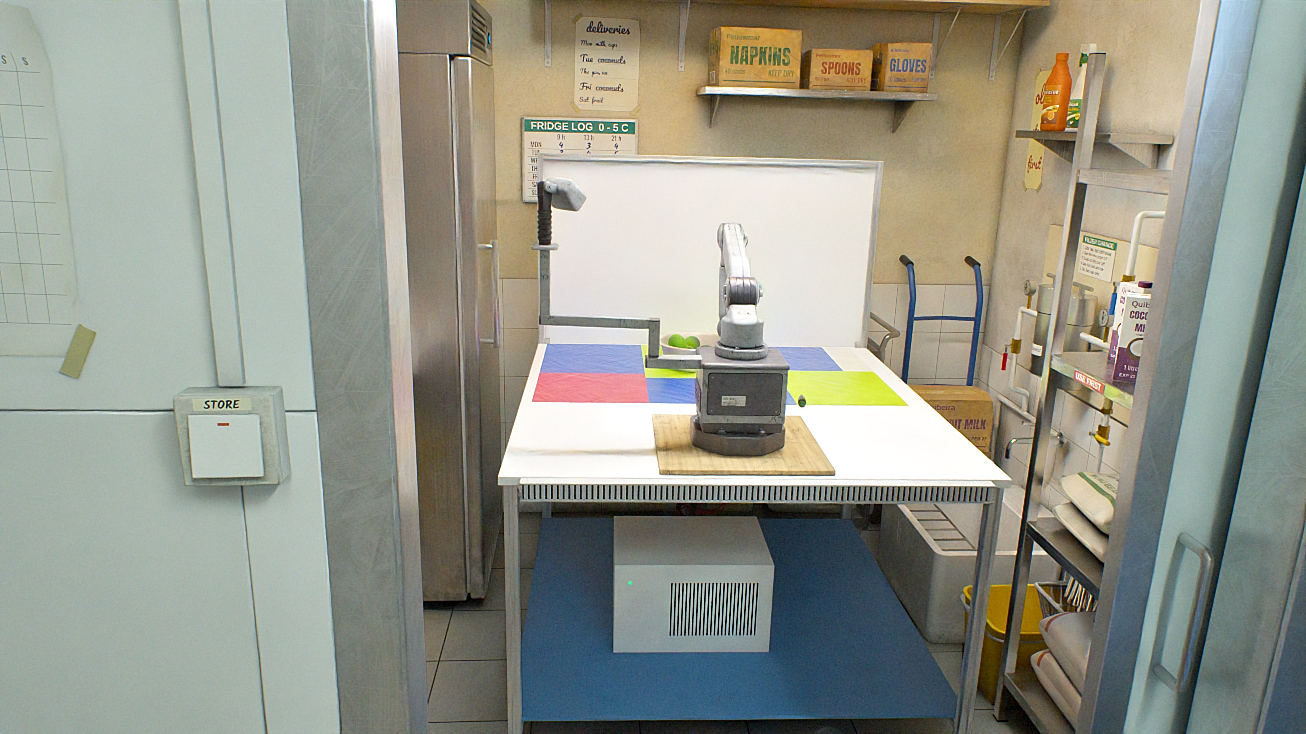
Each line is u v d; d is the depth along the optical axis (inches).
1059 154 123.98
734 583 97.01
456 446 117.05
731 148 140.83
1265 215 39.80
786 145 141.32
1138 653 45.38
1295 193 39.63
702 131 139.84
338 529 35.21
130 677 36.25
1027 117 137.54
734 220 122.69
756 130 140.38
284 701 37.02
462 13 103.41
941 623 117.54
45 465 33.72
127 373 33.02
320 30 30.44
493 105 129.92
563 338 125.88
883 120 141.37
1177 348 41.00
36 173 30.95
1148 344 41.66
